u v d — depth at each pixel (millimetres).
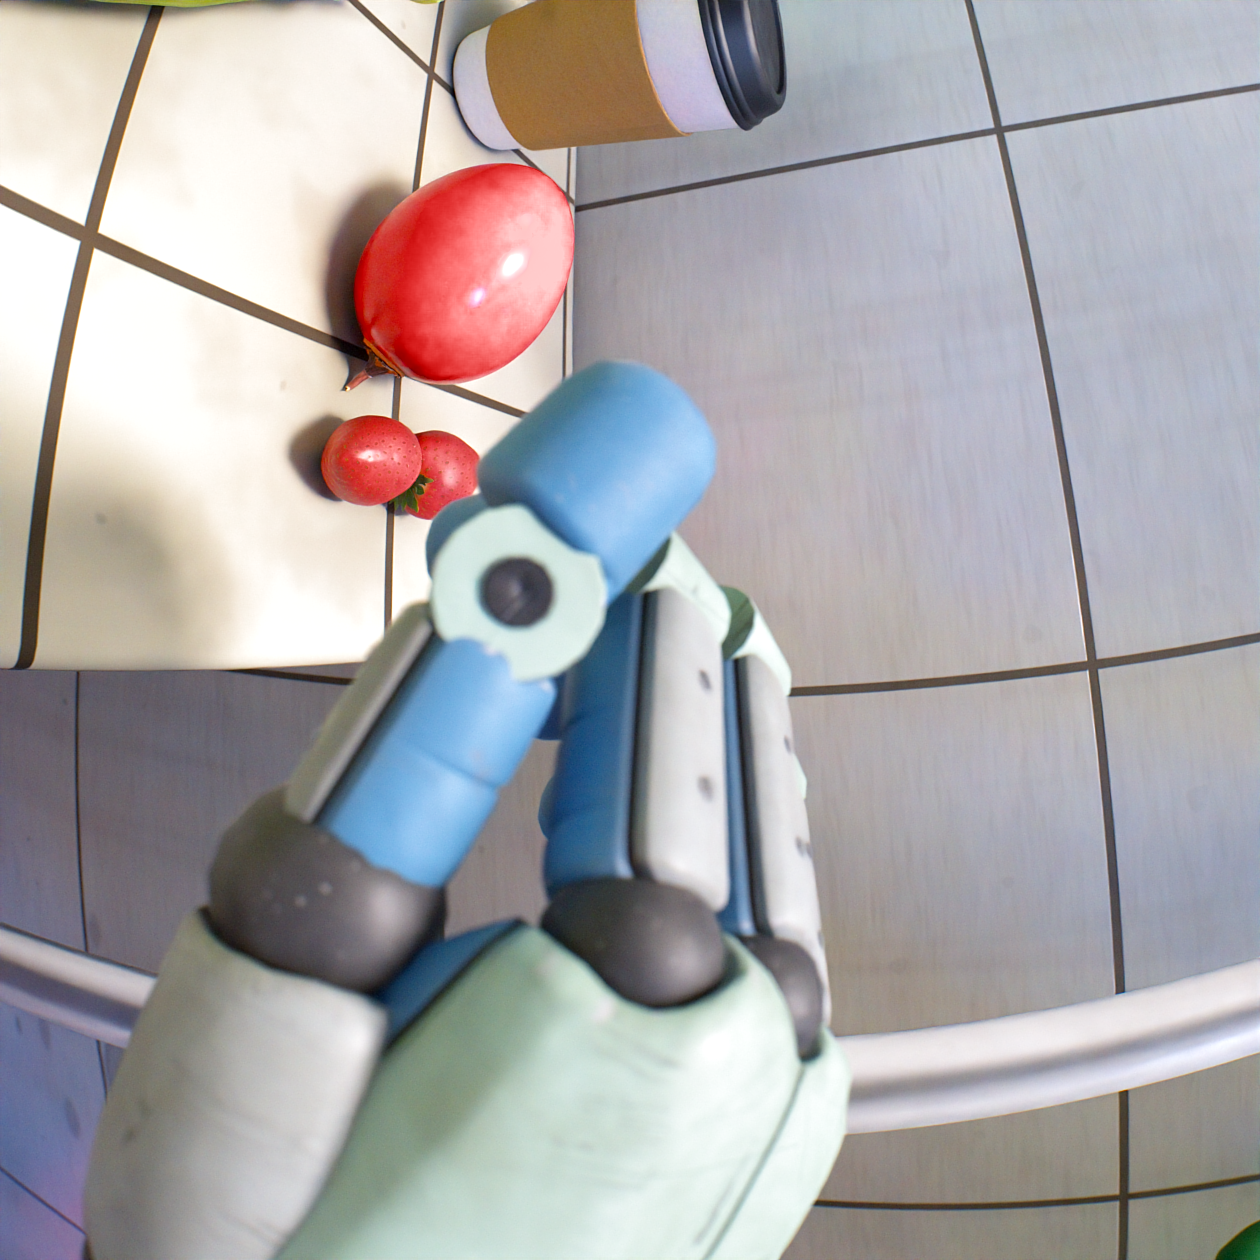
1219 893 205
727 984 51
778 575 283
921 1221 179
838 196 331
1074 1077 128
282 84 193
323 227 201
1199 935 201
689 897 52
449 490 203
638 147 365
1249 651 232
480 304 192
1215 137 298
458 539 62
